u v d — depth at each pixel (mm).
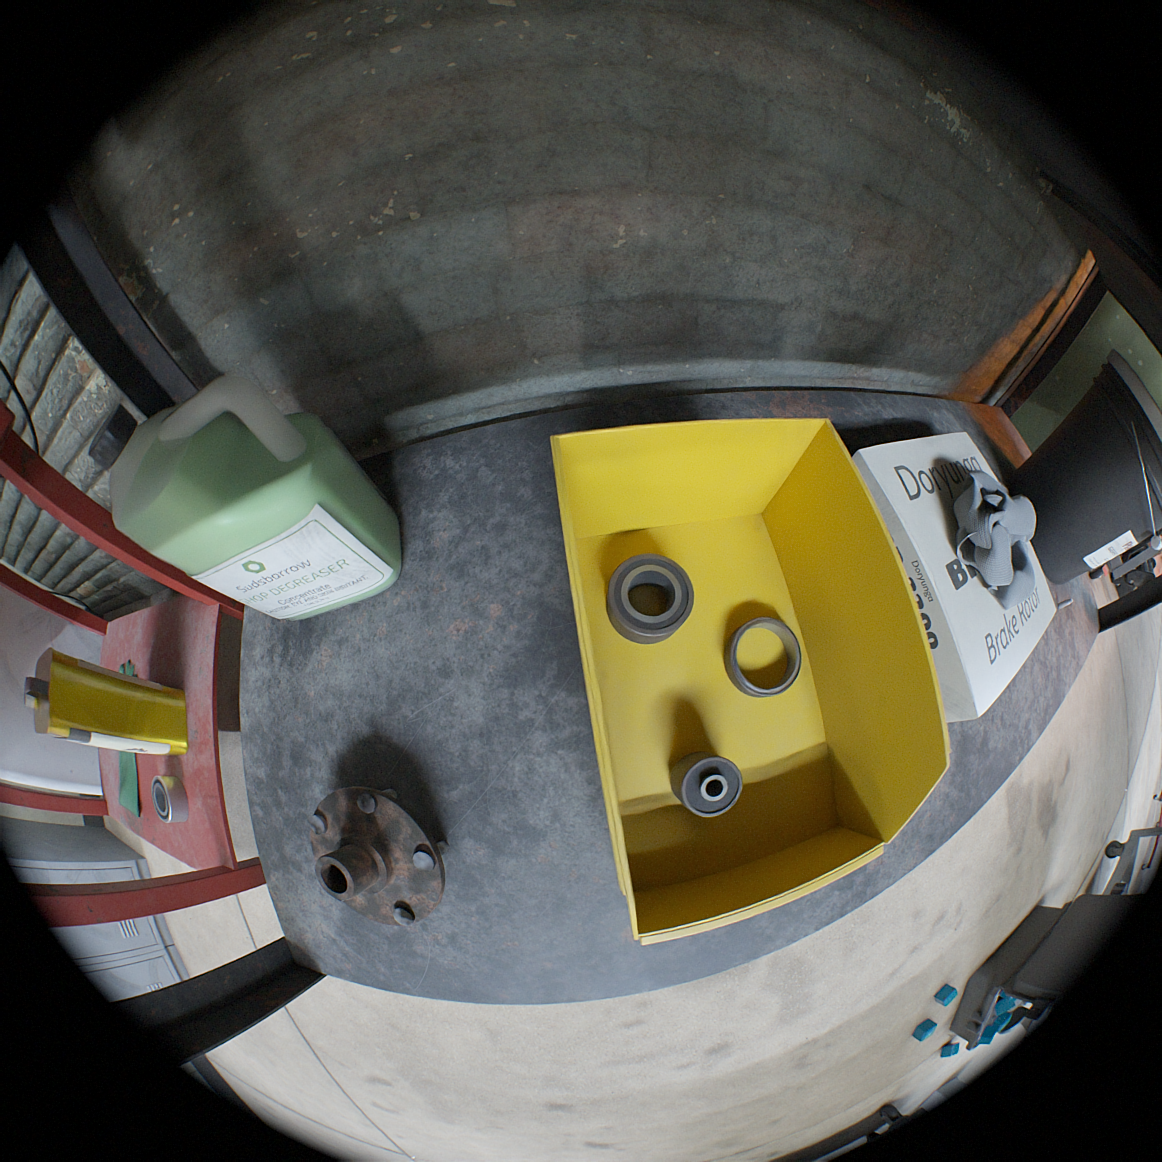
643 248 292
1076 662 239
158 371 177
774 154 179
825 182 195
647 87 126
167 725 246
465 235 244
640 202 240
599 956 196
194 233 108
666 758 274
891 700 189
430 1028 227
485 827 253
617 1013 269
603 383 462
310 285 230
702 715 287
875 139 123
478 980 178
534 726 291
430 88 100
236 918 264
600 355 418
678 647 313
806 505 281
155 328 156
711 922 158
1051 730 352
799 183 204
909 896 296
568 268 301
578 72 111
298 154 107
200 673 316
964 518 264
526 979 182
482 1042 222
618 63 103
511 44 76
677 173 210
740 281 332
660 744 279
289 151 100
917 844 205
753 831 240
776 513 334
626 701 295
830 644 266
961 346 401
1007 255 176
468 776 272
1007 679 213
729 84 113
